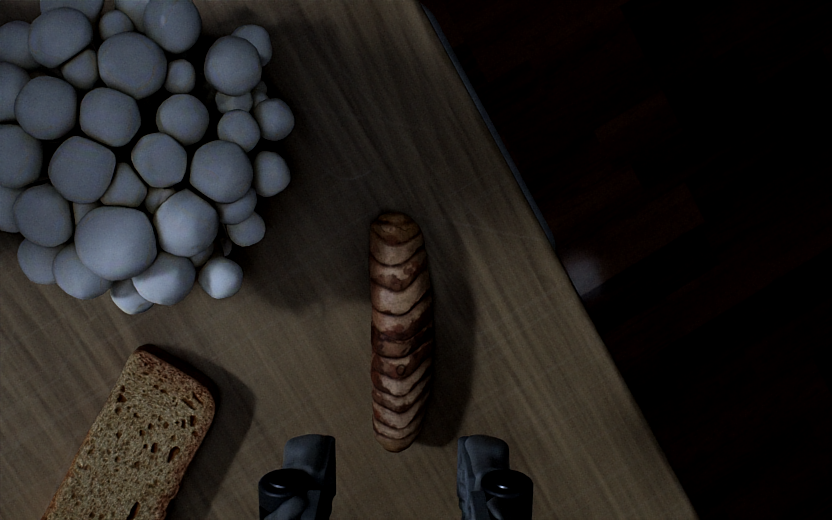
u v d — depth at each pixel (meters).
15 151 0.268
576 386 0.371
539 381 0.369
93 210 0.268
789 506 1.389
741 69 1.318
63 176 0.261
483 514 0.214
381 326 0.340
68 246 0.282
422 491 0.367
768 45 1.319
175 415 0.339
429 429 0.365
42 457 0.349
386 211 0.355
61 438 0.349
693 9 1.302
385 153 0.353
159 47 0.273
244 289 0.352
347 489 0.364
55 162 0.262
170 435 0.340
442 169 0.356
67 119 0.264
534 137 1.292
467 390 0.366
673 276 1.334
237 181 0.276
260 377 0.356
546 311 0.366
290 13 0.344
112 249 0.266
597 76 1.295
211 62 0.278
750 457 1.374
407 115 0.353
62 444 0.349
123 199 0.270
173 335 0.350
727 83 1.317
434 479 0.367
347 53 0.348
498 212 0.360
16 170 0.269
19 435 0.347
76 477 0.337
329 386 0.359
